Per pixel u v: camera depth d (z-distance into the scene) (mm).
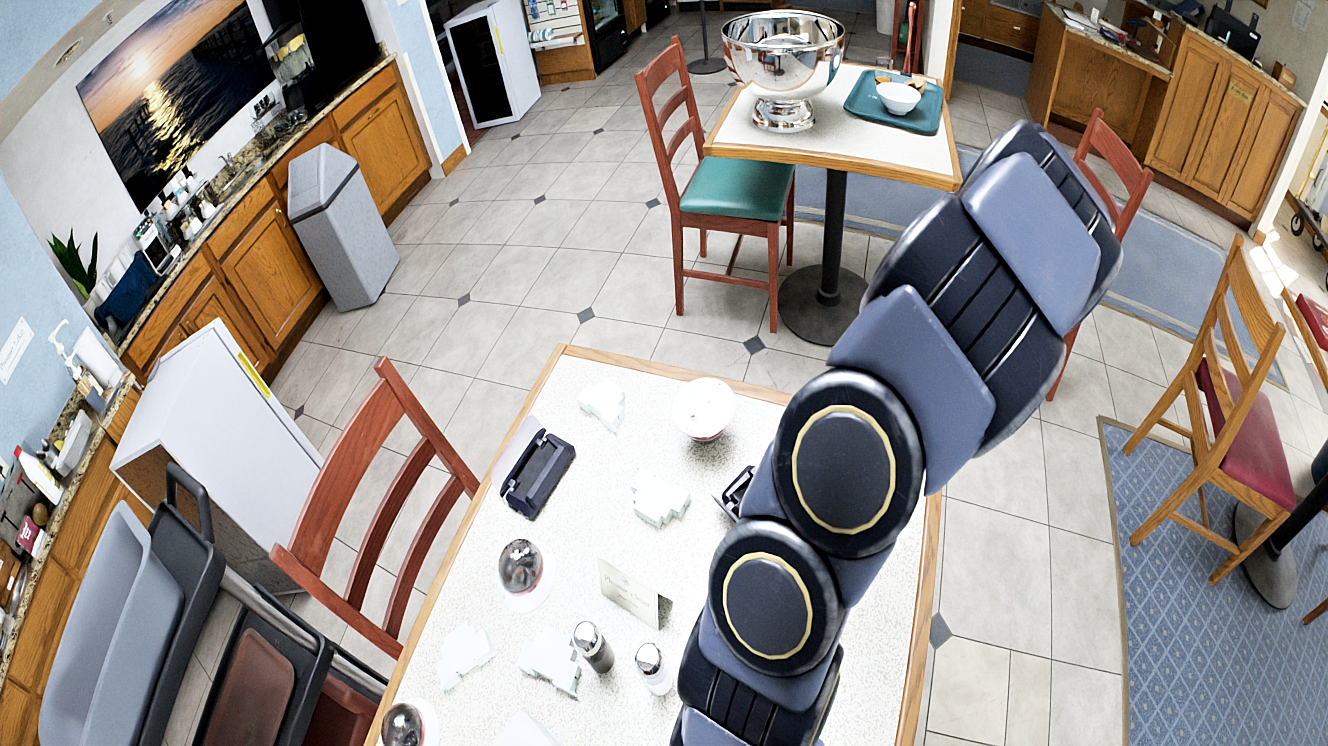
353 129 2386
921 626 624
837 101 1428
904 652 611
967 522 1508
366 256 2352
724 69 3596
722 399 777
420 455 926
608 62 3849
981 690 1251
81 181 999
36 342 753
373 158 2611
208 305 1735
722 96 3282
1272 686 1014
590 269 2325
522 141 3298
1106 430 1619
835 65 1160
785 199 1755
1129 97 2496
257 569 1421
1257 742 950
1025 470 1575
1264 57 1782
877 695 589
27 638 592
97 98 928
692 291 2159
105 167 1128
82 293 1139
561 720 607
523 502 752
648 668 547
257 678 884
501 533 753
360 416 784
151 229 1372
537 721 589
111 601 547
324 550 728
